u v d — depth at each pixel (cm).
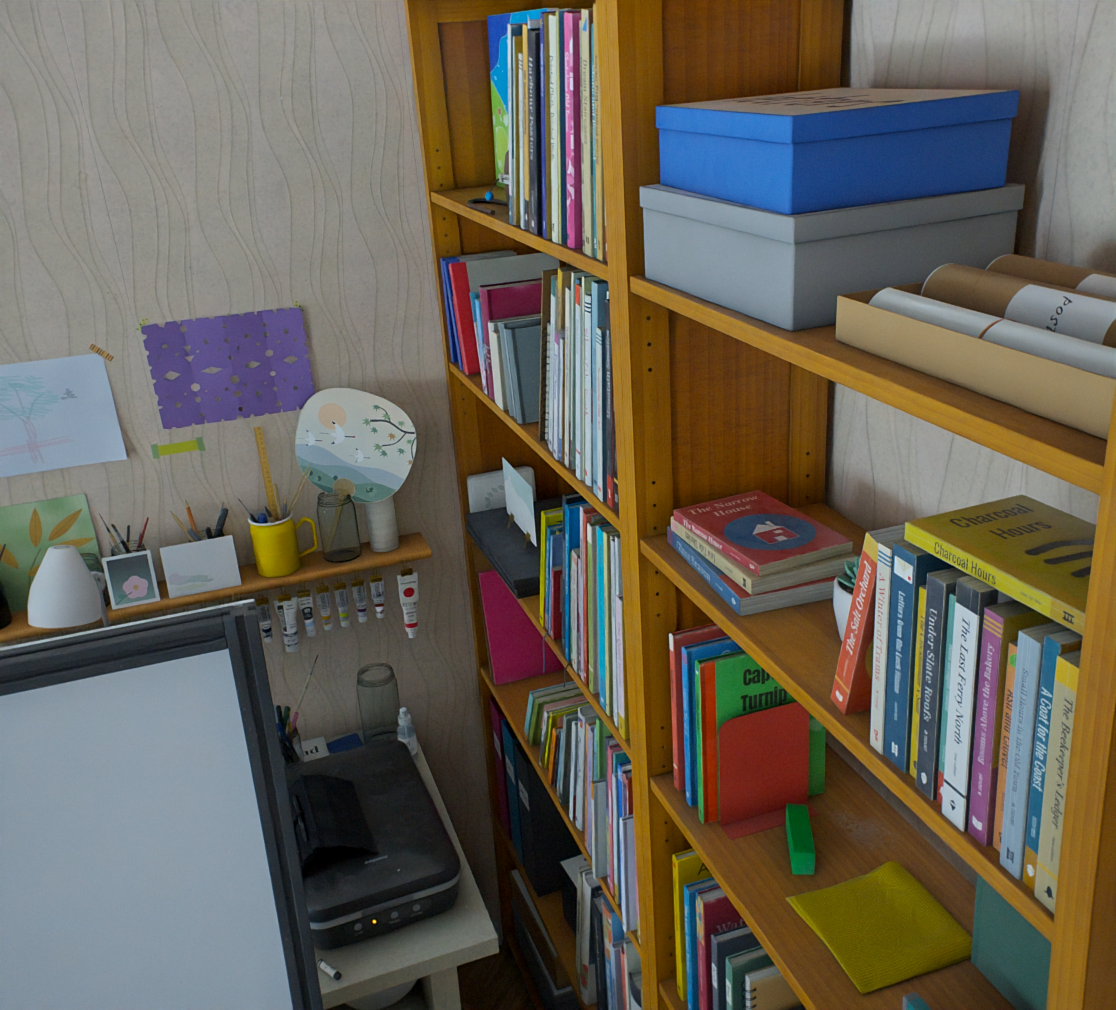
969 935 129.0
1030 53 108.0
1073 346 77.3
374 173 223.1
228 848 154.7
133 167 209.3
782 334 103.3
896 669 95.8
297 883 155.3
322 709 259.4
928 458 132.9
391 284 231.5
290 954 158.9
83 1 198.8
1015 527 89.0
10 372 214.1
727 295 113.8
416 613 245.2
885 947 128.6
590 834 198.0
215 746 148.9
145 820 149.4
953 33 117.2
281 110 214.0
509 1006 280.1
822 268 102.8
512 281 205.3
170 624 139.7
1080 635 77.5
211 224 216.6
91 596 206.0
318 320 229.1
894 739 98.3
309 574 235.6
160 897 154.0
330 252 225.4
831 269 103.1
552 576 191.1
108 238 211.9
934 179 104.2
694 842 147.9
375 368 236.3
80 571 205.2
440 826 210.9
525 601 212.9
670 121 121.3
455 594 260.7
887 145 101.6
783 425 148.4
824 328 104.3
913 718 95.6
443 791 278.1
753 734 146.2
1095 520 110.2
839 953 128.1
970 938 128.5
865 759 101.8
